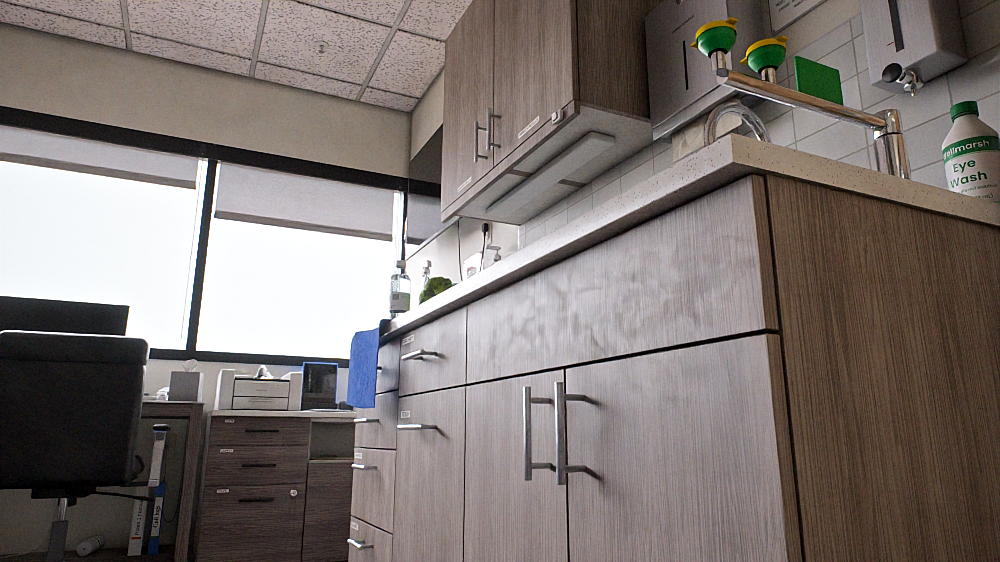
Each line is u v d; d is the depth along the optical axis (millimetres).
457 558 1243
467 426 1266
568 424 935
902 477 666
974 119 957
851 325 682
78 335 2298
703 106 1478
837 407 646
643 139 1785
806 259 674
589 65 1620
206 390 3281
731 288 677
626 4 1723
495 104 2015
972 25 1064
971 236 816
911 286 741
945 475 695
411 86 3778
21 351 2209
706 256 716
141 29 3261
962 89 1068
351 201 3872
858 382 668
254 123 3657
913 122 1137
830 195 713
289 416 2896
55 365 2243
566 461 933
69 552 2816
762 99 1454
